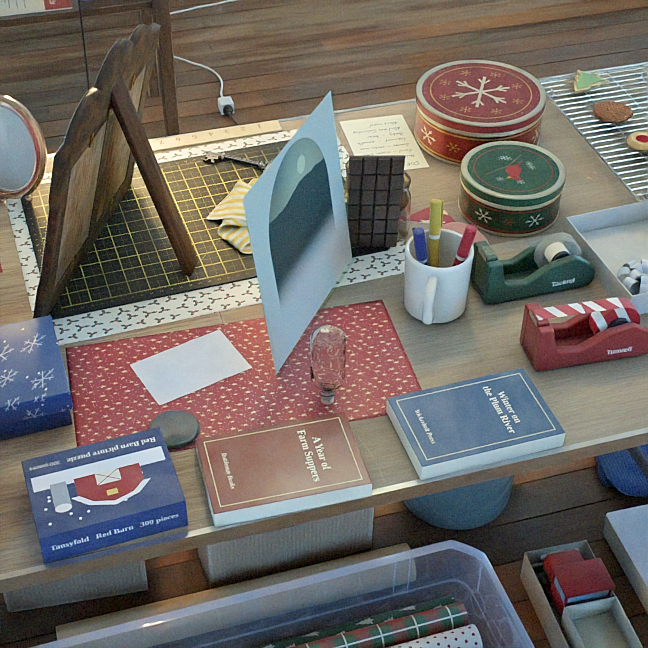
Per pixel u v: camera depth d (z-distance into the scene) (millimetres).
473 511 2125
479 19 3690
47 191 1678
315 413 1352
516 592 2060
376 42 3574
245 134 1795
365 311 1488
